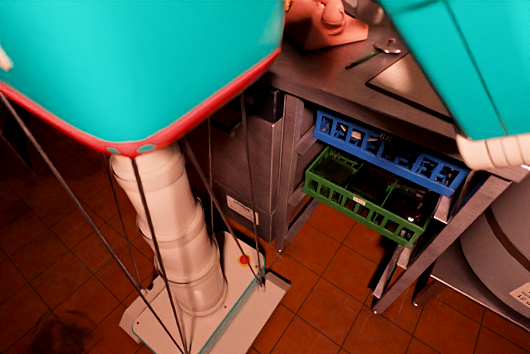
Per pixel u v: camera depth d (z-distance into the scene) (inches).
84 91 7.62
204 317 37.80
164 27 7.55
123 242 55.92
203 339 36.09
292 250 54.14
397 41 31.52
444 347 43.07
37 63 7.58
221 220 58.78
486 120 10.24
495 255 33.44
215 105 11.00
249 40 10.71
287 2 36.90
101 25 6.49
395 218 34.87
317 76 26.99
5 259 54.00
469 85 9.03
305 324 45.70
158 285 44.99
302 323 45.81
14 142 75.89
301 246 54.64
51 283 50.82
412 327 44.98
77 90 7.65
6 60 8.79
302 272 51.32
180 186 21.60
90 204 62.05
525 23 6.97
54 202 62.59
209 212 60.11
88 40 6.60
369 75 26.97
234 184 46.39
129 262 53.19
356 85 25.89
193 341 35.96
